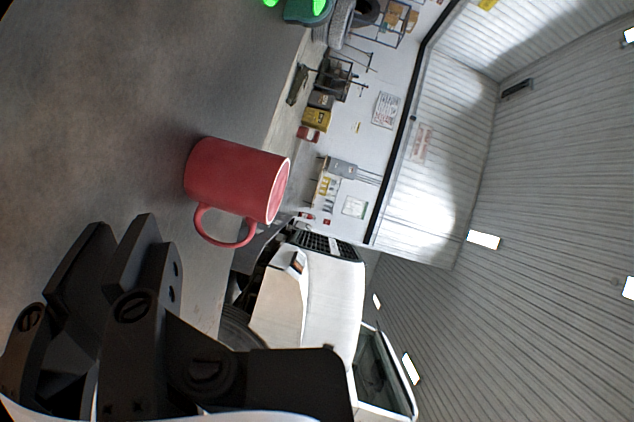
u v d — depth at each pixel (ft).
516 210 14.681
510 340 11.452
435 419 14.126
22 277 0.188
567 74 10.477
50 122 0.208
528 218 13.320
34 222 0.215
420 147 19.572
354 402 6.228
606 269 6.723
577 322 7.458
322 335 7.127
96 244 0.178
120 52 0.293
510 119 16.969
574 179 9.939
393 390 8.374
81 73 0.232
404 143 19.576
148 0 0.284
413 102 19.263
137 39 0.316
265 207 0.713
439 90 19.215
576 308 7.840
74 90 0.233
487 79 19.145
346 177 19.280
